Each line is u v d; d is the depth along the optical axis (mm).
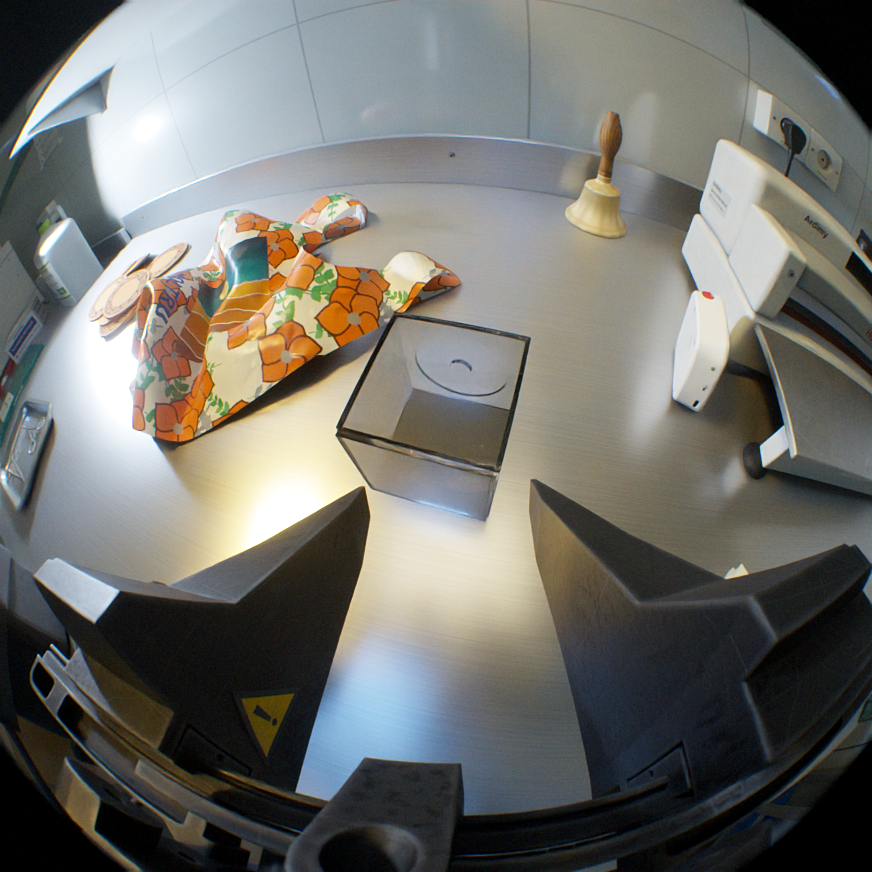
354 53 255
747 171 144
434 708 166
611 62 199
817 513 179
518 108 313
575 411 247
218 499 235
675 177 308
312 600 66
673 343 272
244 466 246
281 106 335
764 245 155
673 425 236
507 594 196
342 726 161
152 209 485
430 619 193
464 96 312
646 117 256
